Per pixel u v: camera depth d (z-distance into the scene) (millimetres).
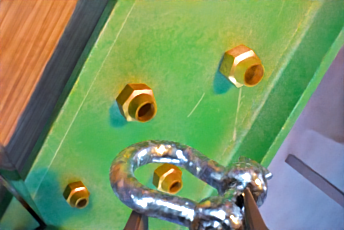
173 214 237
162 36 363
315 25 424
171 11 358
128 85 363
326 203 2141
